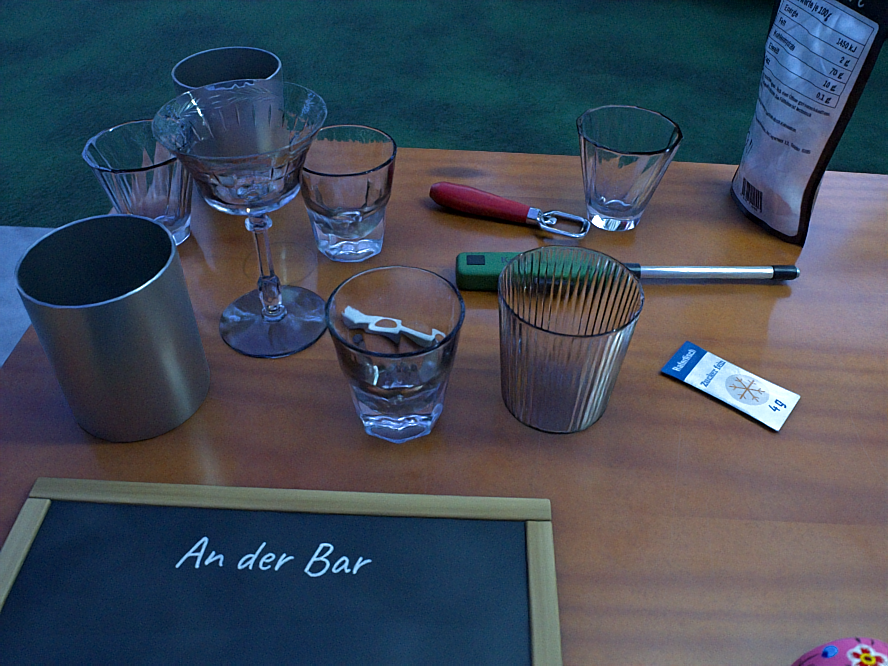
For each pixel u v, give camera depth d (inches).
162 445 18.60
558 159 29.28
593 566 16.32
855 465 18.42
